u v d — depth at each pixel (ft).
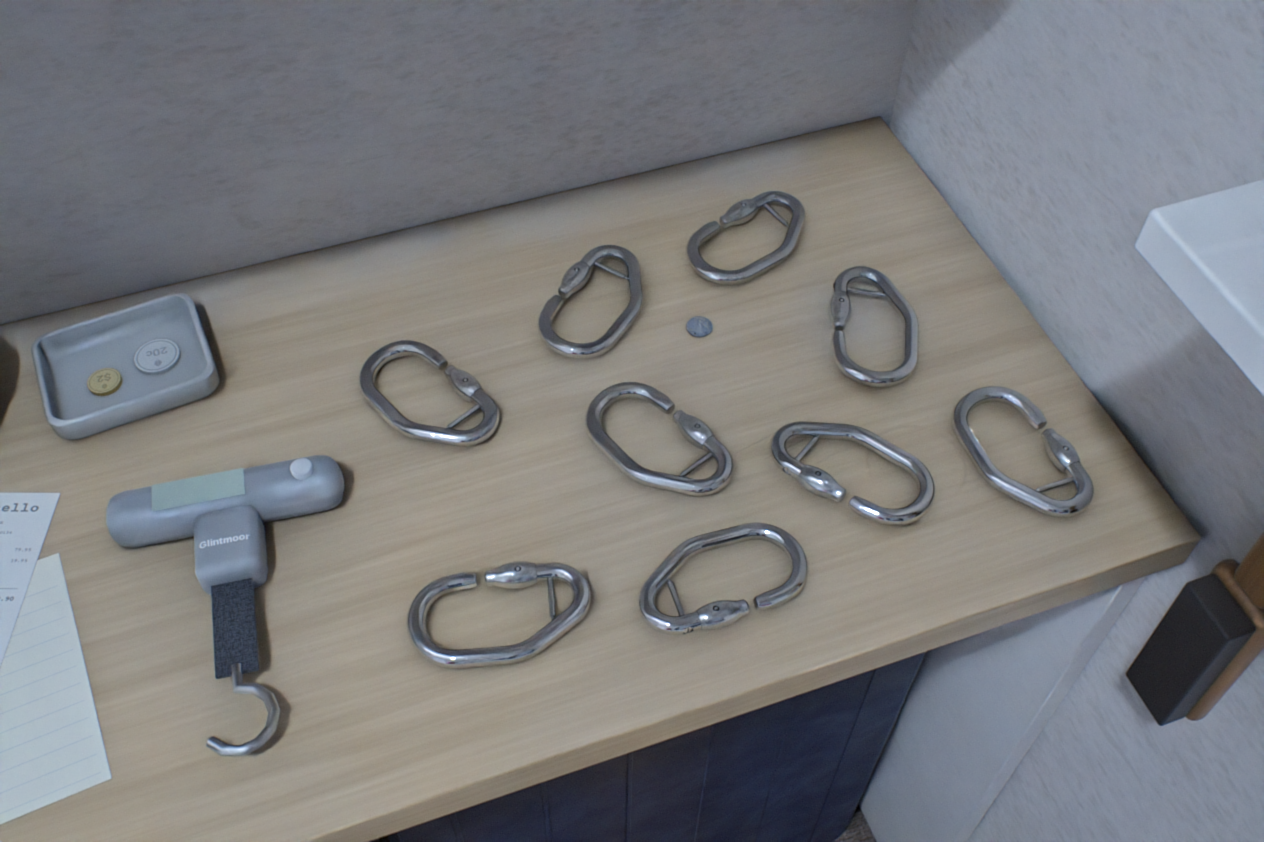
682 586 2.204
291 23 2.292
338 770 1.993
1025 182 2.563
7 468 2.358
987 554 2.246
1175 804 2.656
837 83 2.887
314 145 2.517
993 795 3.415
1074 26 2.277
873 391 2.481
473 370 2.512
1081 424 2.431
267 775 1.987
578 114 2.692
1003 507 2.309
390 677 2.093
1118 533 2.275
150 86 2.292
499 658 2.085
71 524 2.281
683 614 2.136
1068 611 2.687
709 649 2.127
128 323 2.542
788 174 2.882
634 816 3.333
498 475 2.351
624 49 2.600
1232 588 2.050
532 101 2.622
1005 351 2.547
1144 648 2.256
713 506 2.309
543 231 2.762
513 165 2.739
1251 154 1.949
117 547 2.250
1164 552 2.257
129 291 2.640
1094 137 2.309
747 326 2.588
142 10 2.175
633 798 3.220
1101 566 2.231
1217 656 2.052
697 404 2.459
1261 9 1.852
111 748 2.014
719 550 2.250
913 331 2.534
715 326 2.588
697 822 3.559
